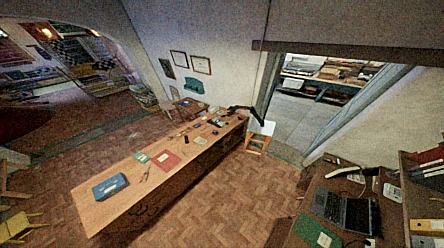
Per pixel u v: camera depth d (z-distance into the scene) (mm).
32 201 1967
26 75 5533
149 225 1684
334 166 1543
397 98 1003
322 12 935
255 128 1954
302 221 1128
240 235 1576
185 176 1719
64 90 5295
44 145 2886
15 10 1618
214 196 1933
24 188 2132
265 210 1770
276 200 1861
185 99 2980
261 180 2096
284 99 4100
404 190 913
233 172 2221
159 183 1317
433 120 968
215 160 2323
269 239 1455
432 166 898
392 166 1368
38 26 4345
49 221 1758
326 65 3541
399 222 1009
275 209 1775
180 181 1691
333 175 1329
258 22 1213
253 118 2149
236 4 1222
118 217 1116
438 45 754
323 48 1058
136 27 2448
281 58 1566
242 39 1410
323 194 1296
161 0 1698
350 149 1522
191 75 2433
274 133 2927
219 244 1520
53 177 2267
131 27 2476
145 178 1346
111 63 4103
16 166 2282
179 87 3050
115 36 2386
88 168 2384
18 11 1634
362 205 1091
